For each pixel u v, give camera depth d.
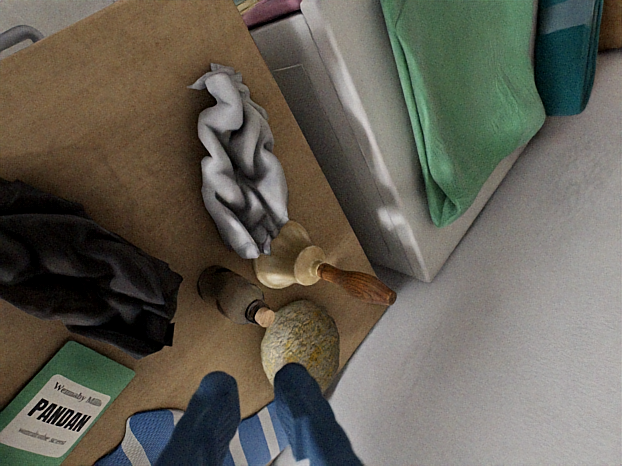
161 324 0.300
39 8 0.907
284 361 0.401
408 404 0.488
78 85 0.279
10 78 0.254
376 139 0.448
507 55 0.574
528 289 0.534
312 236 0.464
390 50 0.435
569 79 0.659
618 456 0.367
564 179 0.657
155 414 0.367
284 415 0.195
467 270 0.604
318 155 0.550
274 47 0.448
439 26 0.467
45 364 0.300
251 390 0.446
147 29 0.302
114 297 0.282
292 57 0.440
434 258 0.589
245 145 0.330
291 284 0.456
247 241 0.328
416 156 0.507
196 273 0.371
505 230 0.630
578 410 0.406
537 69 0.688
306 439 0.175
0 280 0.242
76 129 0.283
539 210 0.630
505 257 0.591
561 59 0.657
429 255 0.577
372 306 0.573
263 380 0.456
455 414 0.455
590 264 0.522
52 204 0.262
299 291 0.467
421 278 0.601
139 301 0.293
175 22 0.315
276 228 0.362
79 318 0.268
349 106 0.429
